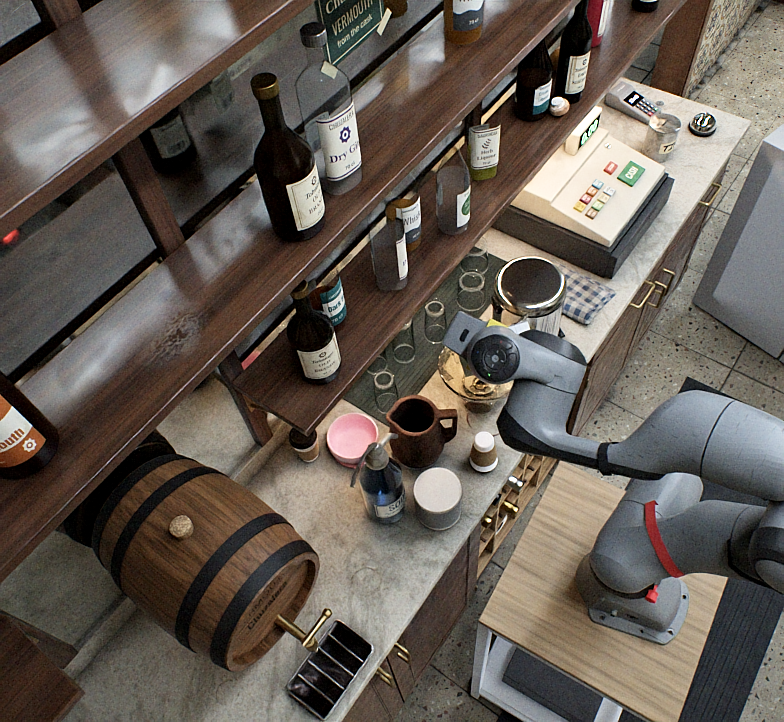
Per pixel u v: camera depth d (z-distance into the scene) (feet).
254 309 3.448
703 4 10.471
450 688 7.396
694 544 3.467
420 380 6.009
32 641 3.904
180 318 3.449
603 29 6.362
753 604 7.627
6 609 4.021
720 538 3.354
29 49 2.588
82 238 3.254
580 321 6.202
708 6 10.497
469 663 7.517
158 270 3.635
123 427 3.130
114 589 4.825
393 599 5.029
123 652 4.959
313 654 4.841
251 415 5.139
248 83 3.648
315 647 4.240
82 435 3.122
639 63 12.953
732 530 3.323
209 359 3.301
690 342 9.544
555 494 5.228
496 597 4.849
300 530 5.362
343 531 5.333
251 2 2.658
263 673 4.817
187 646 3.974
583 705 6.469
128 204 3.380
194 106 3.429
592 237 6.252
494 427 5.728
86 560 4.417
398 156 3.986
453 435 5.411
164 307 3.495
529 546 5.028
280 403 4.608
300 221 3.547
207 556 3.868
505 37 4.541
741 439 2.830
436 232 5.346
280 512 5.453
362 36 4.217
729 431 2.860
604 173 6.503
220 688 4.784
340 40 4.072
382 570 5.149
